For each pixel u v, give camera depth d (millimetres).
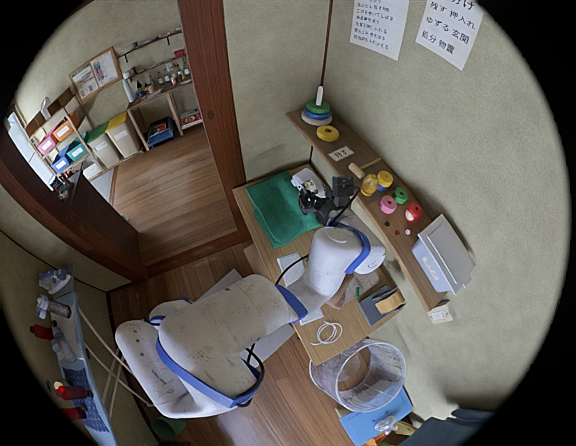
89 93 1411
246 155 933
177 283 1446
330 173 1014
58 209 591
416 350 702
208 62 497
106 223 1141
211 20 375
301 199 508
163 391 173
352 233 339
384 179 526
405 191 535
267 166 1059
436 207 483
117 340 197
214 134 750
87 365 447
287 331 735
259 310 223
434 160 436
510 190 232
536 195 158
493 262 310
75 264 853
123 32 1097
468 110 272
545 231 140
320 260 319
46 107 920
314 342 673
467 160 333
